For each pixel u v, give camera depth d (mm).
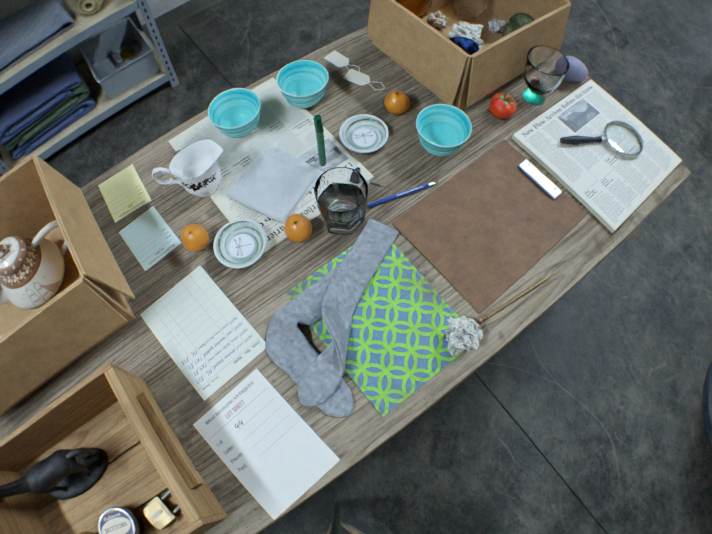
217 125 900
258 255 845
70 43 1628
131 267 863
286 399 771
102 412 750
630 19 2400
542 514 1449
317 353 794
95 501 691
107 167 1997
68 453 628
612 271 1784
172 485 597
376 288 841
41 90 1820
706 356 1640
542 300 832
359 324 817
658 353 1652
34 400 763
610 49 2282
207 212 906
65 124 1954
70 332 696
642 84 2186
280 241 881
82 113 1985
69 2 1713
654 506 1434
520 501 1470
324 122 986
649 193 906
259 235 870
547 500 1467
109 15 1653
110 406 754
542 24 909
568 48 2270
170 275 856
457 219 892
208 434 748
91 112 2002
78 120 1987
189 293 842
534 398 1604
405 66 1002
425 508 1471
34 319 629
